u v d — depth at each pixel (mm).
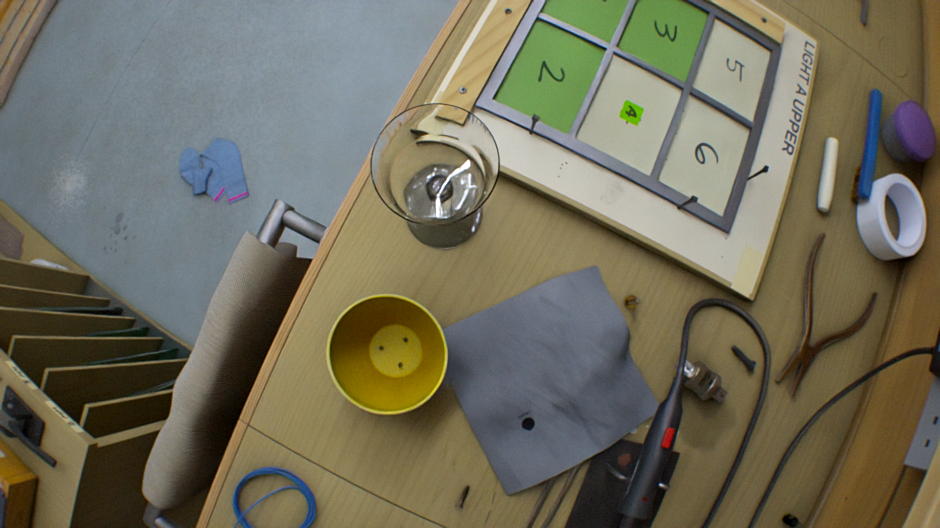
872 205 509
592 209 525
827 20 576
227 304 533
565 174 529
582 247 539
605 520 501
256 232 1455
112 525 679
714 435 514
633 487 457
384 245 540
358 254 539
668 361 524
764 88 536
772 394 519
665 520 503
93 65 1533
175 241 1453
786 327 527
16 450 555
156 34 1540
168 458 512
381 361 522
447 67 543
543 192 530
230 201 1463
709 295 532
